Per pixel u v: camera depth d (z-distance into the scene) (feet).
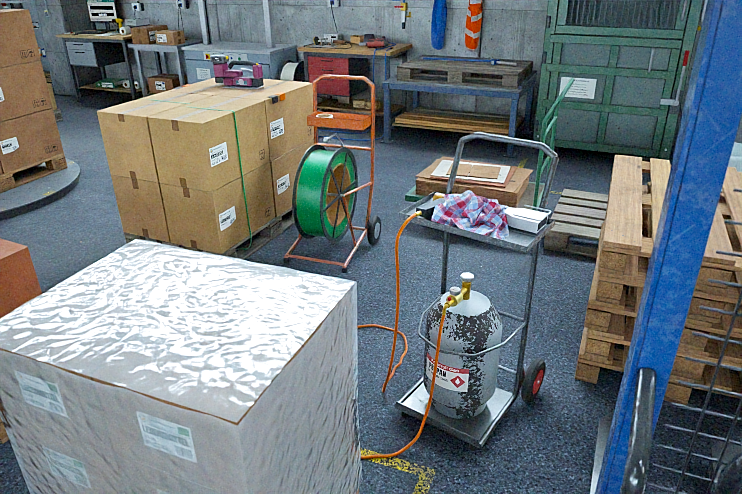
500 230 6.667
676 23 15.169
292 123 12.896
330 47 20.585
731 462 2.285
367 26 21.619
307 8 22.283
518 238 6.498
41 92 15.794
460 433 7.346
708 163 2.214
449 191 7.517
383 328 9.865
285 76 21.871
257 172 12.030
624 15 17.578
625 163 10.231
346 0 21.524
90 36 24.139
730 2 1.973
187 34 25.019
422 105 22.041
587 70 16.511
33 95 15.586
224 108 11.212
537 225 6.485
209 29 23.122
